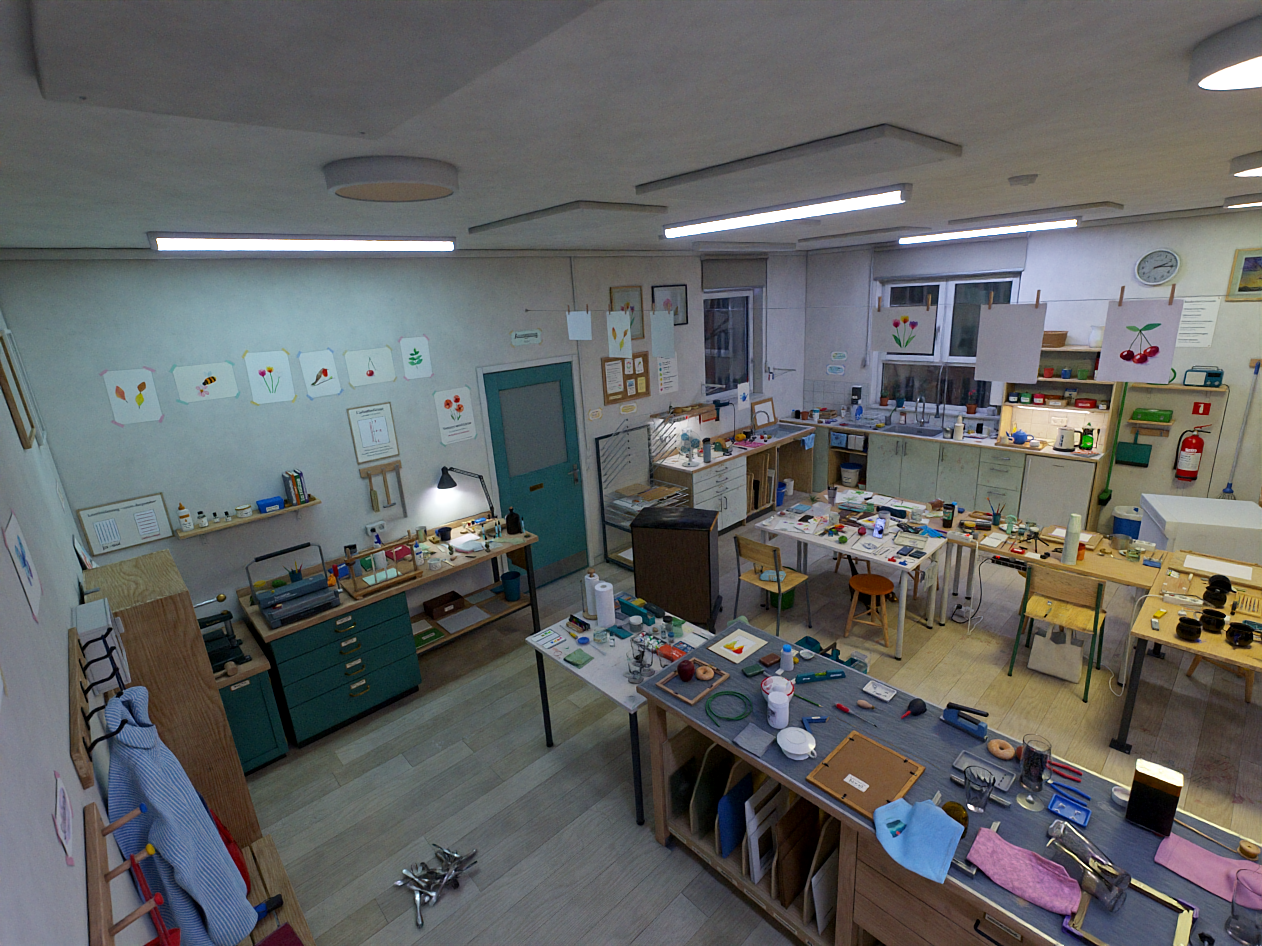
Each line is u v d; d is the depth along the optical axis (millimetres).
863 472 7760
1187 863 1740
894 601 4638
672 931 2525
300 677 3585
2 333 2521
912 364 7159
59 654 1528
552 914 2626
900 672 4090
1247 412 5026
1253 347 4956
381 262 4151
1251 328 4938
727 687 2644
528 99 1251
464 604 4719
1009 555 4095
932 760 2175
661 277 5985
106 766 1695
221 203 2160
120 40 808
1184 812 1909
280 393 3863
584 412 5589
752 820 2493
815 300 7706
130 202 2043
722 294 6837
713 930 2519
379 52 896
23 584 1346
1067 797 1983
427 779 3420
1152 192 3631
